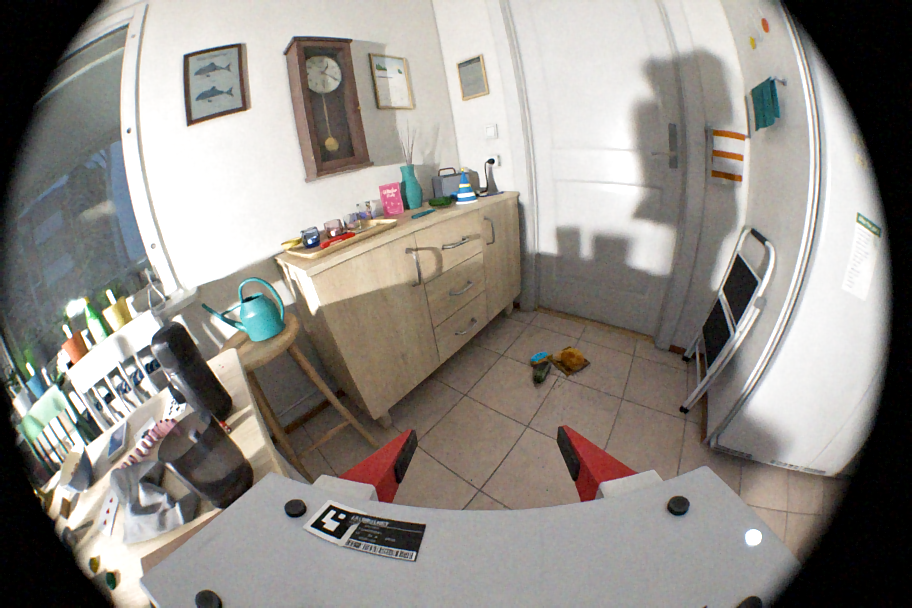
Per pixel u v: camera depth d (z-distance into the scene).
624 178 1.018
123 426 0.209
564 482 0.722
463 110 1.347
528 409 1.050
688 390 0.858
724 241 0.718
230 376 0.361
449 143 1.457
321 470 0.887
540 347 1.391
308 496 0.054
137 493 0.119
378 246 0.791
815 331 0.189
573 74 0.906
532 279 1.603
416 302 0.969
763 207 0.427
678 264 0.931
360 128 0.912
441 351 1.151
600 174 1.095
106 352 0.286
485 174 1.348
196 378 0.230
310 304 0.772
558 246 1.464
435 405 1.161
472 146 1.441
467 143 1.452
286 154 0.827
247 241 0.808
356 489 0.071
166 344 0.197
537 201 1.416
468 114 1.341
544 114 1.126
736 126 0.455
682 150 0.744
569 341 1.385
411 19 0.969
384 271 0.830
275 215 0.868
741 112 0.401
